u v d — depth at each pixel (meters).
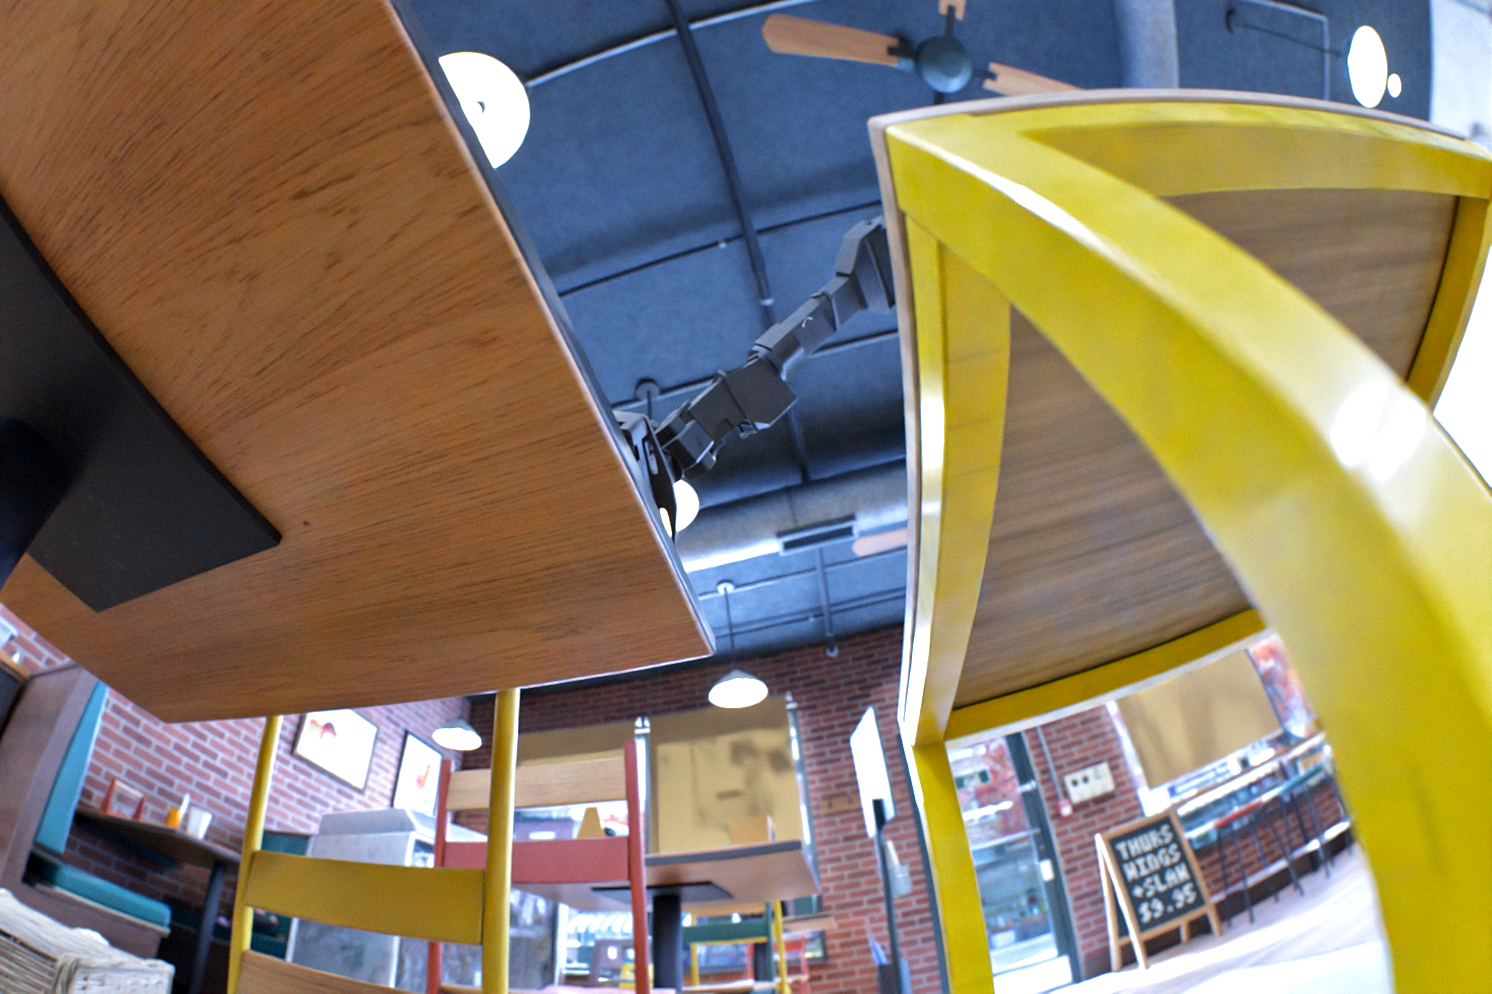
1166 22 0.982
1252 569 0.050
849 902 3.210
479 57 1.161
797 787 3.836
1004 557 0.287
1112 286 0.070
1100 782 2.910
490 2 1.580
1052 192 0.085
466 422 0.287
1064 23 1.347
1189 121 0.095
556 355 0.259
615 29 1.670
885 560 3.821
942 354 0.173
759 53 1.708
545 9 1.610
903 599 4.153
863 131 1.893
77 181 0.173
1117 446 0.225
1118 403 0.079
